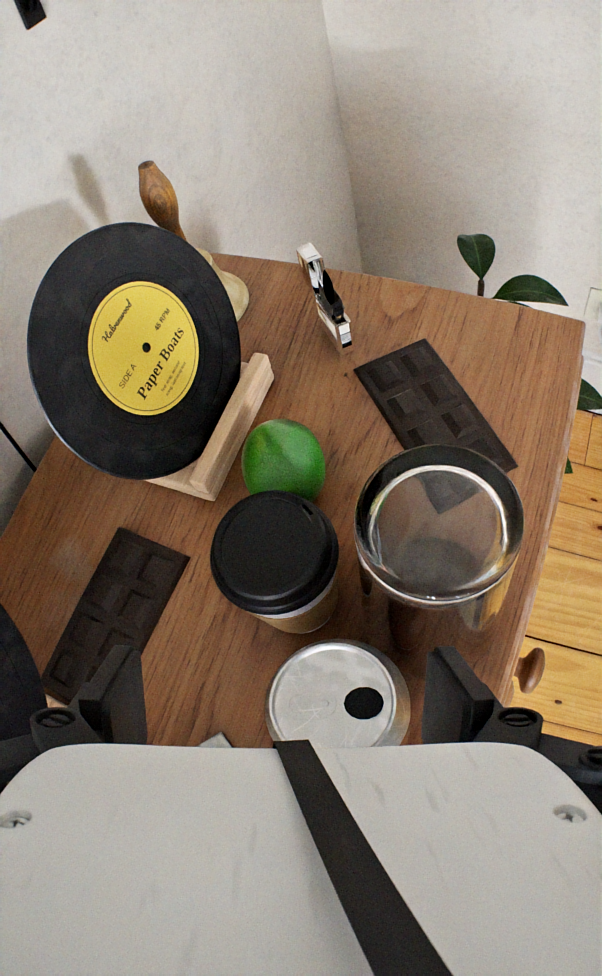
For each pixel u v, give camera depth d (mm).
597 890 61
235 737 373
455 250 1122
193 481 427
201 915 57
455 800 86
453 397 457
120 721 142
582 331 476
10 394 470
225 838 74
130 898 60
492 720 131
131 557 433
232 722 377
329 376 487
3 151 374
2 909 55
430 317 501
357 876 60
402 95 851
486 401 458
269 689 278
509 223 1012
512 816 80
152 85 497
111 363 382
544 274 1085
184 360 427
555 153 842
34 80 370
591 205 902
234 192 707
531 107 784
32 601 435
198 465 431
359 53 802
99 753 100
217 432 442
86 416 370
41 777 89
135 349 395
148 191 414
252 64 638
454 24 702
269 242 836
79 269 357
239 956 51
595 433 1333
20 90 362
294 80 746
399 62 795
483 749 105
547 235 1000
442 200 1024
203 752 104
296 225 902
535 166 881
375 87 853
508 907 59
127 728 148
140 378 400
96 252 366
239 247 762
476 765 98
